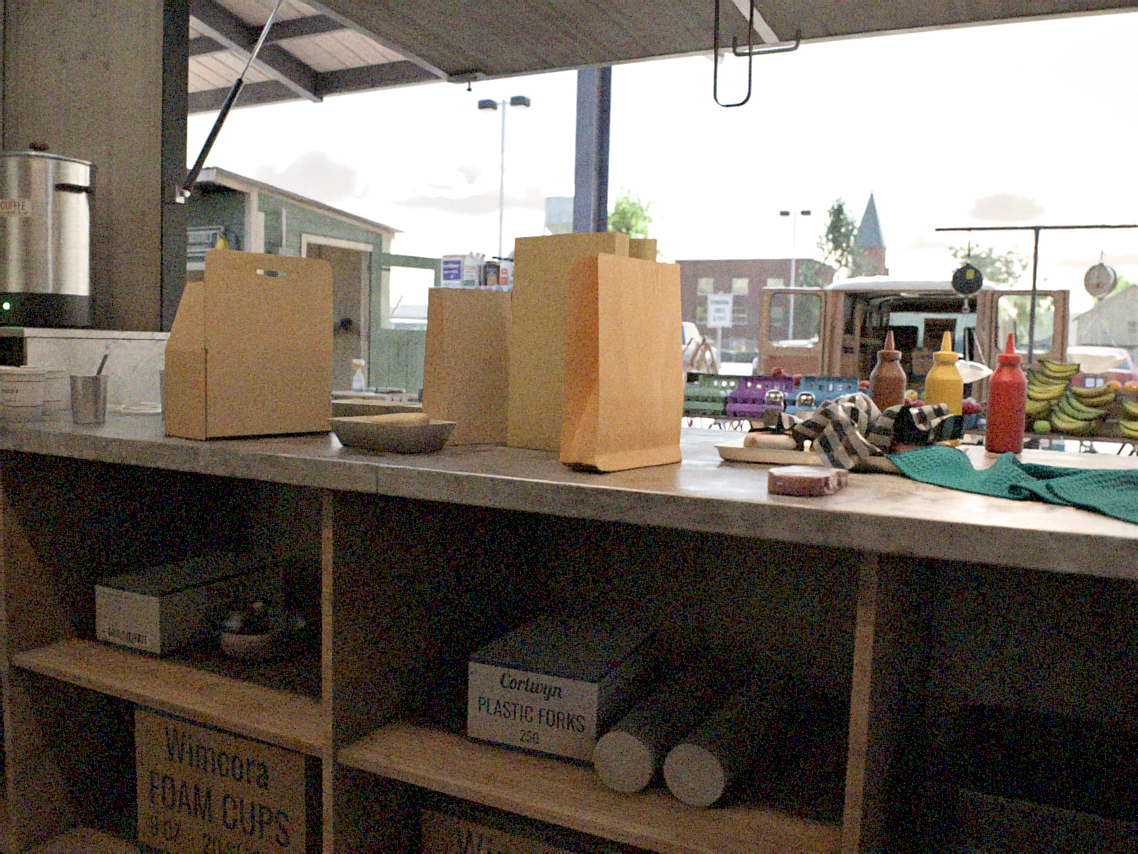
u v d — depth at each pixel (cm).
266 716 147.2
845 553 158.9
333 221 942.8
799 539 99.7
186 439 147.7
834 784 129.0
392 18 267.7
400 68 1087.0
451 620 160.3
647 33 269.8
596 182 665.4
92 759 186.7
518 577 179.6
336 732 135.6
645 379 126.6
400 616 147.6
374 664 142.5
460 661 163.5
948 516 94.6
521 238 148.3
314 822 160.4
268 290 151.7
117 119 233.2
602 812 119.7
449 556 158.6
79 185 201.2
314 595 212.5
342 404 181.7
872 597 99.6
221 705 150.9
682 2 247.0
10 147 253.6
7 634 169.6
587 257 121.4
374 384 1001.7
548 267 144.6
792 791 126.7
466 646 164.9
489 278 577.4
